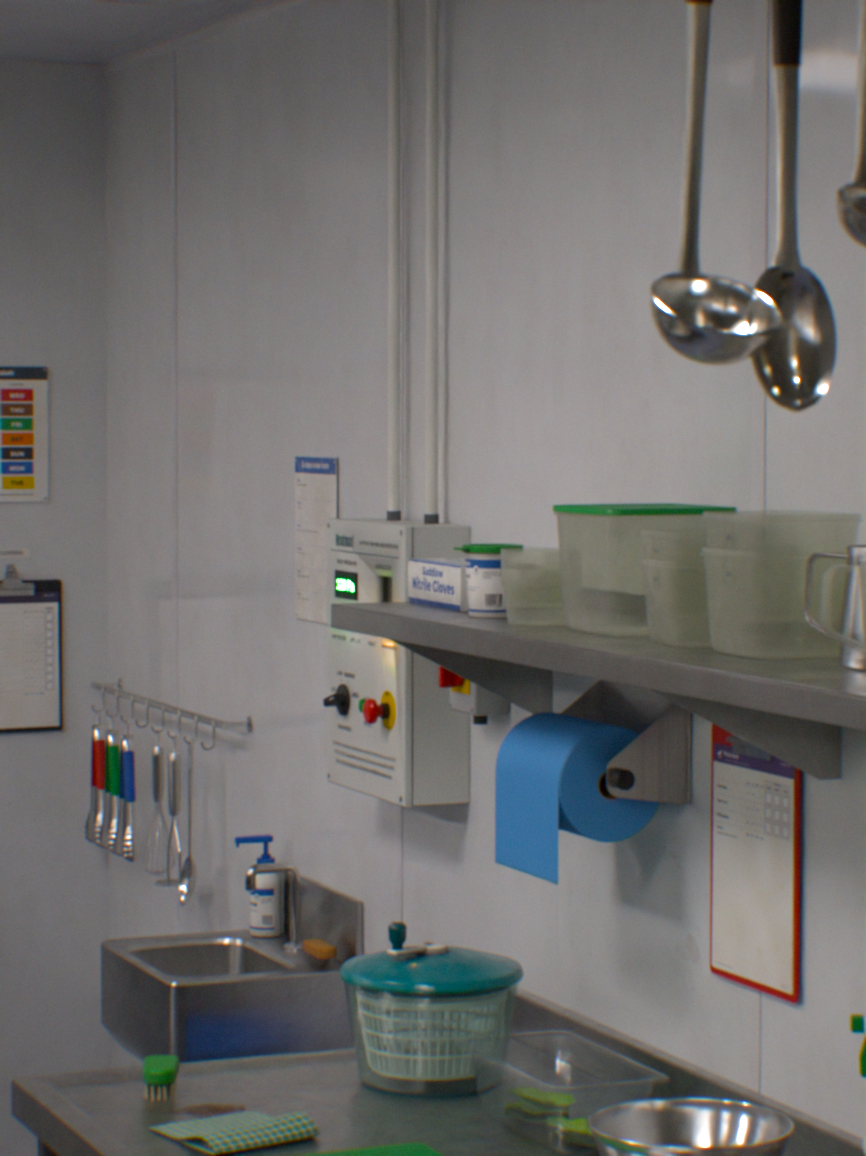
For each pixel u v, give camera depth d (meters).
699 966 3.893
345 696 4.748
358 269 4.989
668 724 3.888
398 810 4.867
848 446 3.511
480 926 4.567
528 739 3.986
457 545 4.560
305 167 5.218
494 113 4.451
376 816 4.966
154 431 6.084
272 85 5.369
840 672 3.153
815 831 3.603
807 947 3.627
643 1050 3.993
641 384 4.014
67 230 6.346
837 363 3.531
